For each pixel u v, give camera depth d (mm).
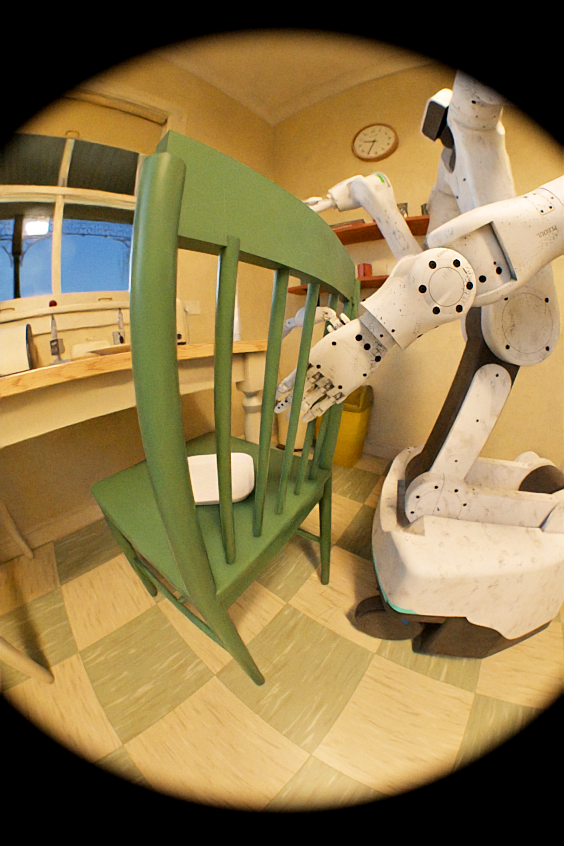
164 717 248
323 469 512
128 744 161
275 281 186
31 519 637
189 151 82
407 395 1246
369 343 252
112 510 366
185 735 218
